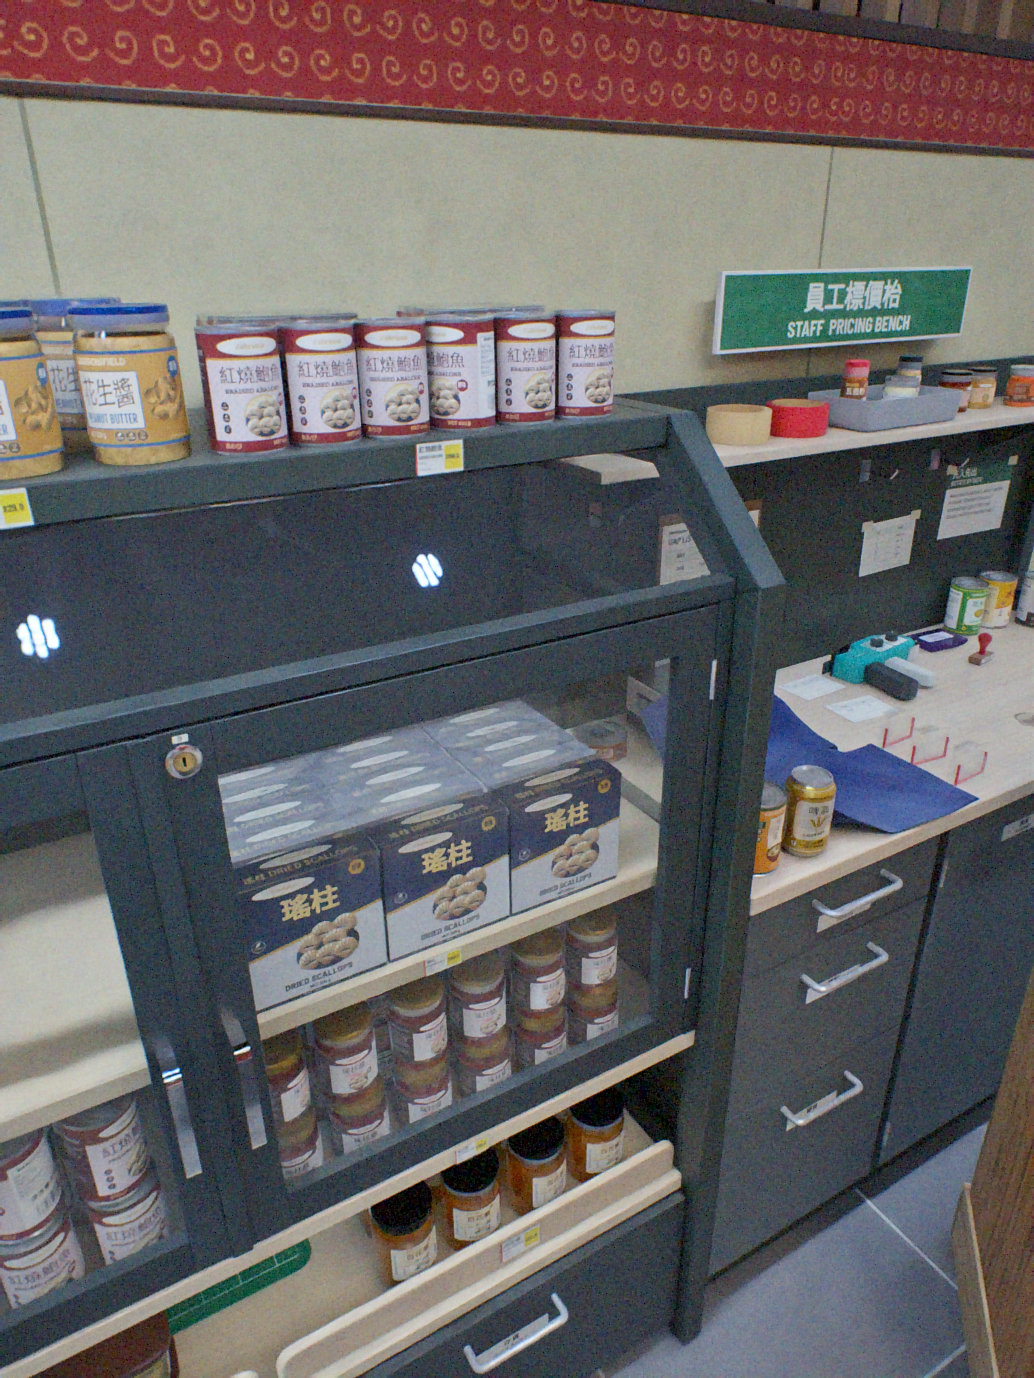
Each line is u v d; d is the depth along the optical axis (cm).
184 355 115.8
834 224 159.4
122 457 83.6
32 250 104.2
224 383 84.7
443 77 119.4
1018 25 170.0
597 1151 138.9
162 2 102.1
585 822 110.5
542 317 97.7
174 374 84.0
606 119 132.4
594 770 111.0
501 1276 129.9
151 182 107.6
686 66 135.5
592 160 133.5
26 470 79.4
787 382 162.1
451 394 96.4
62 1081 88.7
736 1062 137.3
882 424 155.2
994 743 158.4
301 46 110.2
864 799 142.0
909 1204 180.9
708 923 123.5
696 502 107.2
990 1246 152.7
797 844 127.7
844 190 157.9
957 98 163.0
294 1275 130.3
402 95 117.7
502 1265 130.7
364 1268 131.1
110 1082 89.2
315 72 111.9
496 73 122.5
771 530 173.0
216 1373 118.9
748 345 153.4
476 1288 128.4
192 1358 120.6
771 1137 150.8
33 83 98.6
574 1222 136.0
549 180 131.4
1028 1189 137.5
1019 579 215.4
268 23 107.7
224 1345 122.0
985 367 176.6
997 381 190.3
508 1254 130.4
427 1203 125.6
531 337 98.0
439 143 122.1
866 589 192.9
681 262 146.9
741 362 159.9
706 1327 160.5
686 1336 156.4
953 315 175.2
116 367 80.4
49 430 80.4
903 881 142.9
